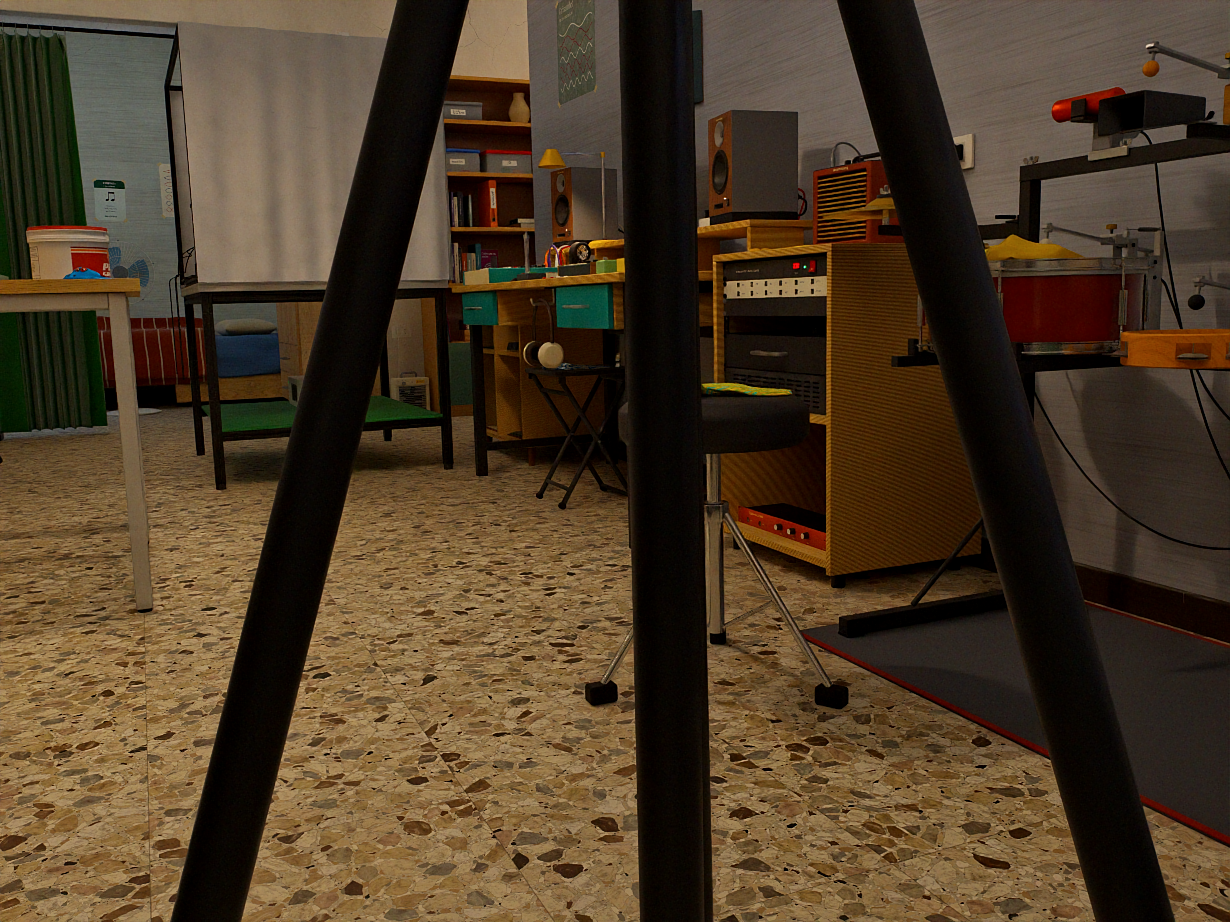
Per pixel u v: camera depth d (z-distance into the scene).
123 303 2.312
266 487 4.074
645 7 0.335
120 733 1.716
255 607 0.313
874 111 0.300
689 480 0.360
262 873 1.278
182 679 1.962
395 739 1.666
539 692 1.853
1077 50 2.246
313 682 1.930
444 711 1.776
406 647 2.116
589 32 4.535
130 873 1.286
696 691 0.372
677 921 0.379
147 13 5.862
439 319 4.320
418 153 0.313
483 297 3.829
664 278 0.347
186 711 1.804
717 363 2.821
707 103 3.676
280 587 0.311
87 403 5.993
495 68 6.681
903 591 2.430
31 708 1.835
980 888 1.209
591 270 3.184
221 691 1.895
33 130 5.767
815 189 2.821
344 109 4.048
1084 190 2.258
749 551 1.813
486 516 3.411
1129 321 1.757
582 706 1.784
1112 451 2.246
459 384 6.468
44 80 5.702
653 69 0.338
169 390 8.428
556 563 2.771
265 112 3.915
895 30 0.294
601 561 2.780
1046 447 2.410
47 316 5.950
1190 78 2.015
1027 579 0.290
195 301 4.241
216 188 3.885
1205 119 1.661
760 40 3.343
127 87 8.068
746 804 1.424
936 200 0.292
